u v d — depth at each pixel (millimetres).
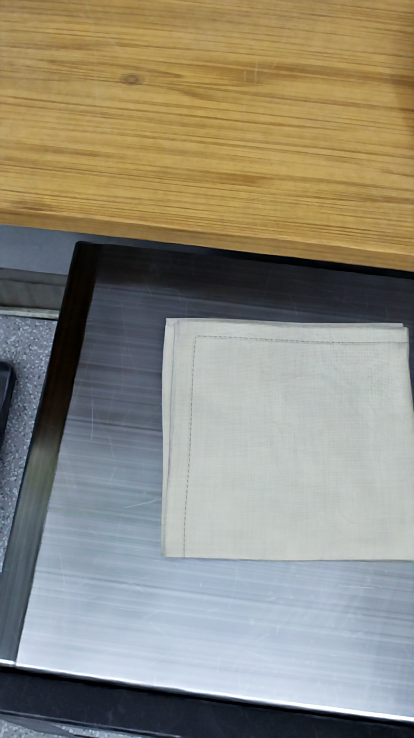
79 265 780
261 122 569
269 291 771
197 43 597
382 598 666
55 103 575
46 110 572
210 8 610
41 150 559
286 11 610
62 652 648
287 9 610
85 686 640
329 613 661
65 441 714
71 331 754
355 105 576
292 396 729
